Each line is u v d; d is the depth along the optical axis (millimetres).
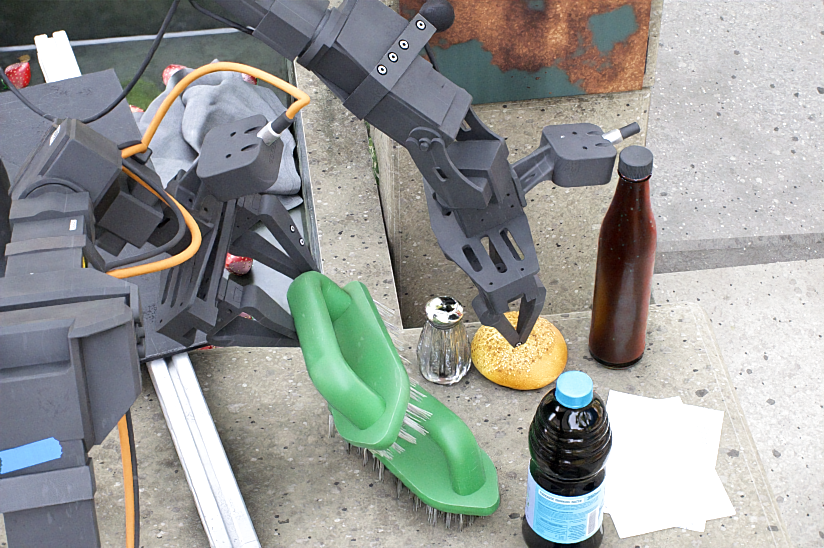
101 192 1020
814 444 1583
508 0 1425
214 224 1125
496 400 1327
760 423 1602
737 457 1282
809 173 1872
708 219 1818
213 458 1246
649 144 1912
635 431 1301
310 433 1304
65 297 855
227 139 1089
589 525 1180
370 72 1145
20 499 769
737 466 1276
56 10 2124
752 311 1712
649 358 1359
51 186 1004
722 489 1259
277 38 1144
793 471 1559
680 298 1727
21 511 777
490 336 1332
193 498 1258
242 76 2057
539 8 1435
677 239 1795
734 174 1872
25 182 1043
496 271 1210
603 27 1457
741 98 1972
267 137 1072
